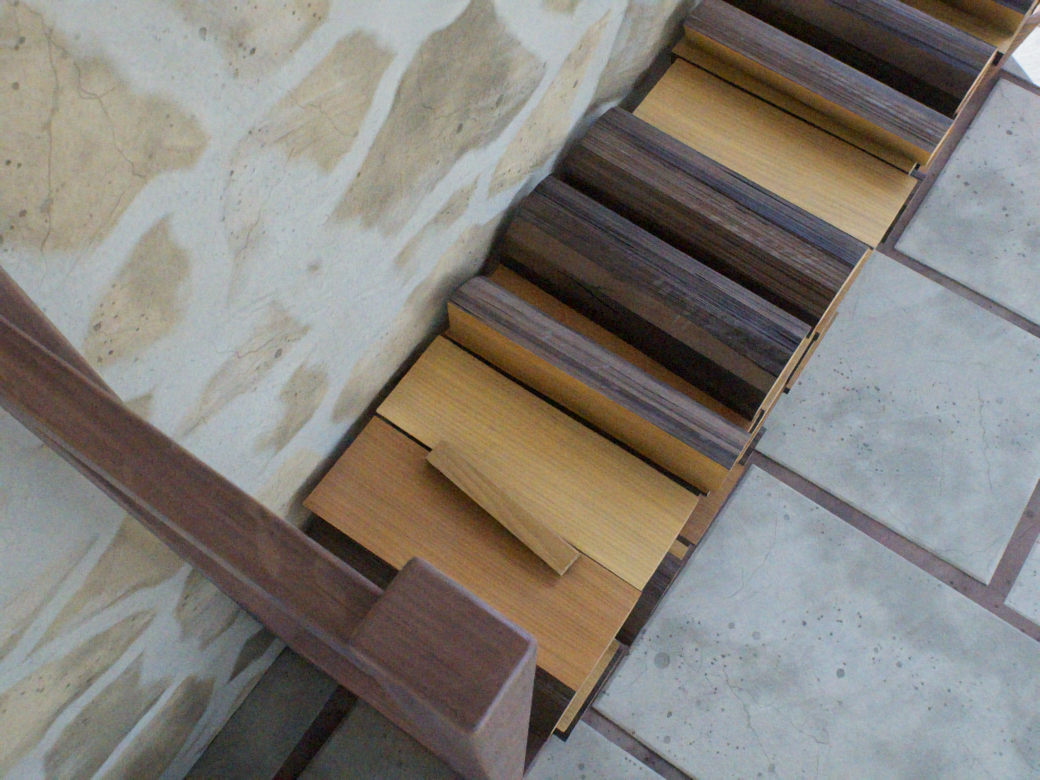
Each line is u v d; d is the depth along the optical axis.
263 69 0.600
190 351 0.700
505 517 0.973
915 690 1.249
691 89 1.223
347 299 0.871
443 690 0.327
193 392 0.734
